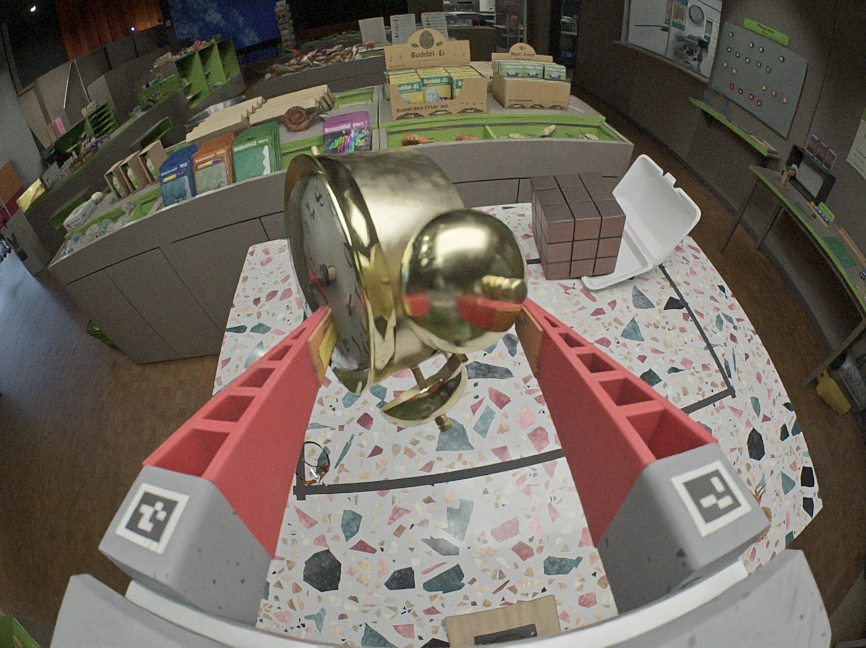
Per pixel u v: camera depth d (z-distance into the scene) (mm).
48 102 2061
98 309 1179
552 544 381
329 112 1211
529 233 759
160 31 4544
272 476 70
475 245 100
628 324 591
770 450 385
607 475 60
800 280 1520
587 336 583
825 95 729
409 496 441
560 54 5058
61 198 2045
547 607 316
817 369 1046
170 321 1352
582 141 968
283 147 1061
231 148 983
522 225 777
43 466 1076
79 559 777
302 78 2163
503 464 461
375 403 533
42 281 2483
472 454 474
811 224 1005
